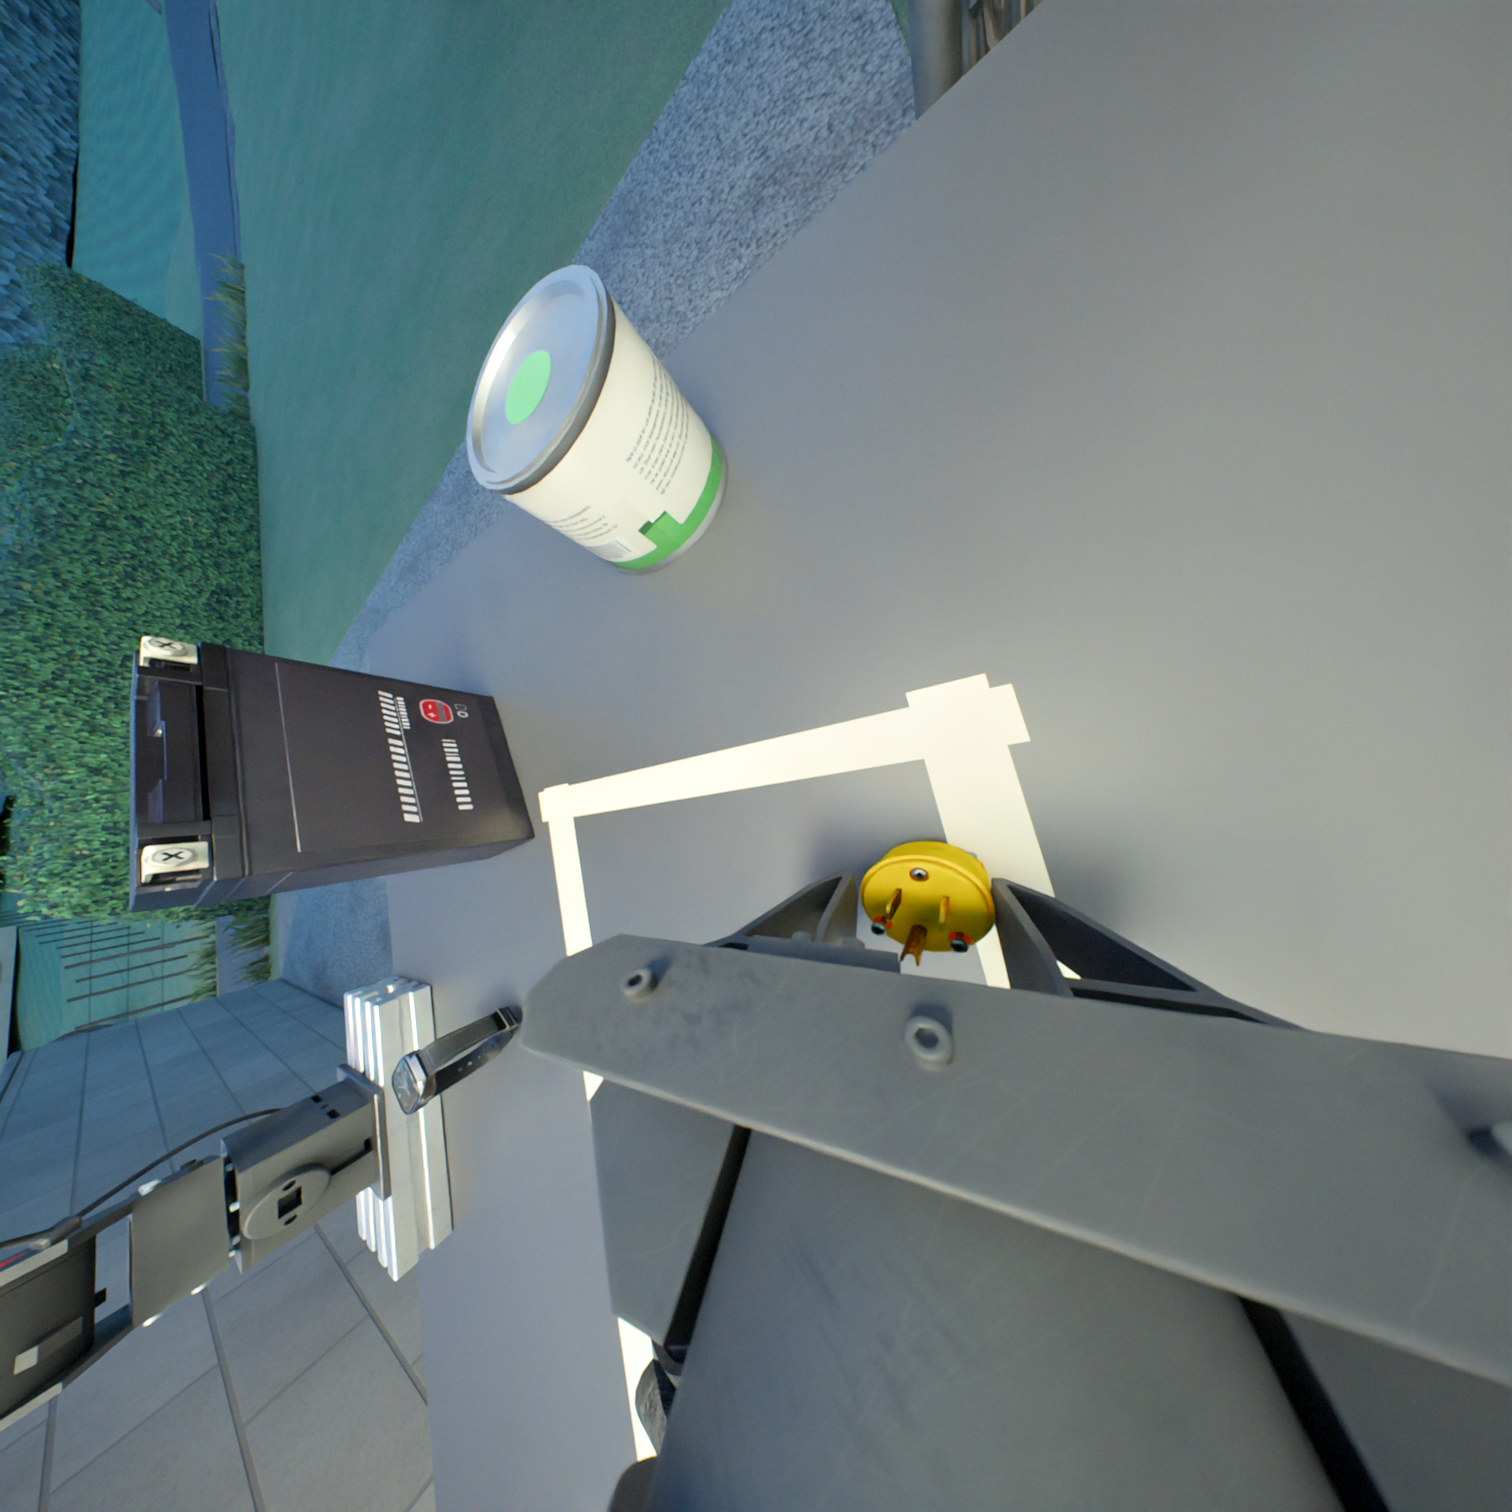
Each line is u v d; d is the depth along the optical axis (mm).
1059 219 130
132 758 185
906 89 925
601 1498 239
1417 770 93
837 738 167
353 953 2887
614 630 242
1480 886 89
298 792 195
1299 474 103
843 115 1005
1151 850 117
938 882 103
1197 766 112
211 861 164
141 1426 814
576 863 258
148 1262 232
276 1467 735
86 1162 1639
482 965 321
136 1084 2238
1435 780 92
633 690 232
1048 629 130
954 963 143
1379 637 96
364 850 204
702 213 1244
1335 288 100
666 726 218
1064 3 130
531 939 284
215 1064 2357
